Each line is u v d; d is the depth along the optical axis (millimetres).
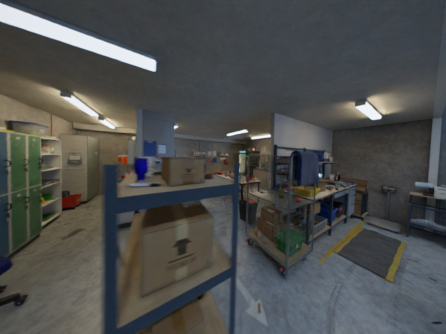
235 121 3328
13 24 827
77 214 3058
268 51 1077
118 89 1805
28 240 2013
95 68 1362
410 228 2859
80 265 1699
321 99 1934
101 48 999
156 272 503
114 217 379
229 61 1204
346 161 3827
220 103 2193
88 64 1302
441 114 2405
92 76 1509
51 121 3102
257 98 1962
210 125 3865
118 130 4551
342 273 1692
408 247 2233
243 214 2988
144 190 458
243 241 2266
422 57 1093
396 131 3057
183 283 538
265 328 1130
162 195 448
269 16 807
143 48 1083
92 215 3031
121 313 432
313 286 1510
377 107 2171
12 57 1234
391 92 1675
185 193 490
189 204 761
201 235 591
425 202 2727
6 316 1160
